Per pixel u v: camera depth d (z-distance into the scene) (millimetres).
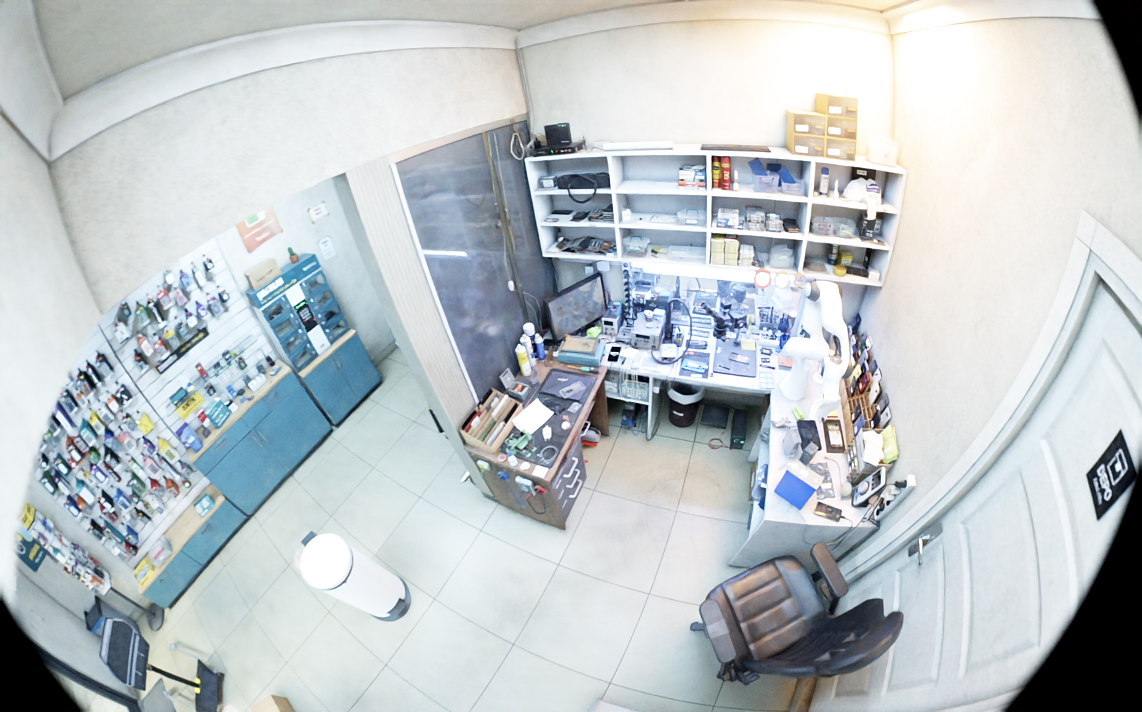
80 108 243
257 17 553
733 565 1525
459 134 1644
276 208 2655
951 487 509
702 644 1169
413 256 1495
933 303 887
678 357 2132
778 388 1779
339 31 909
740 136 1668
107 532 819
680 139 1843
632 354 2267
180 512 1629
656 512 2001
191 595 1233
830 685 534
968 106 501
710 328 2370
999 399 400
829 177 1507
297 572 1725
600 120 1998
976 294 591
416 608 1586
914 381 966
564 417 1915
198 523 1599
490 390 2074
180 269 1866
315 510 2249
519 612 1555
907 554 628
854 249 1606
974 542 306
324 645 1252
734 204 1881
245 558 1733
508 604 1607
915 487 735
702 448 2341
